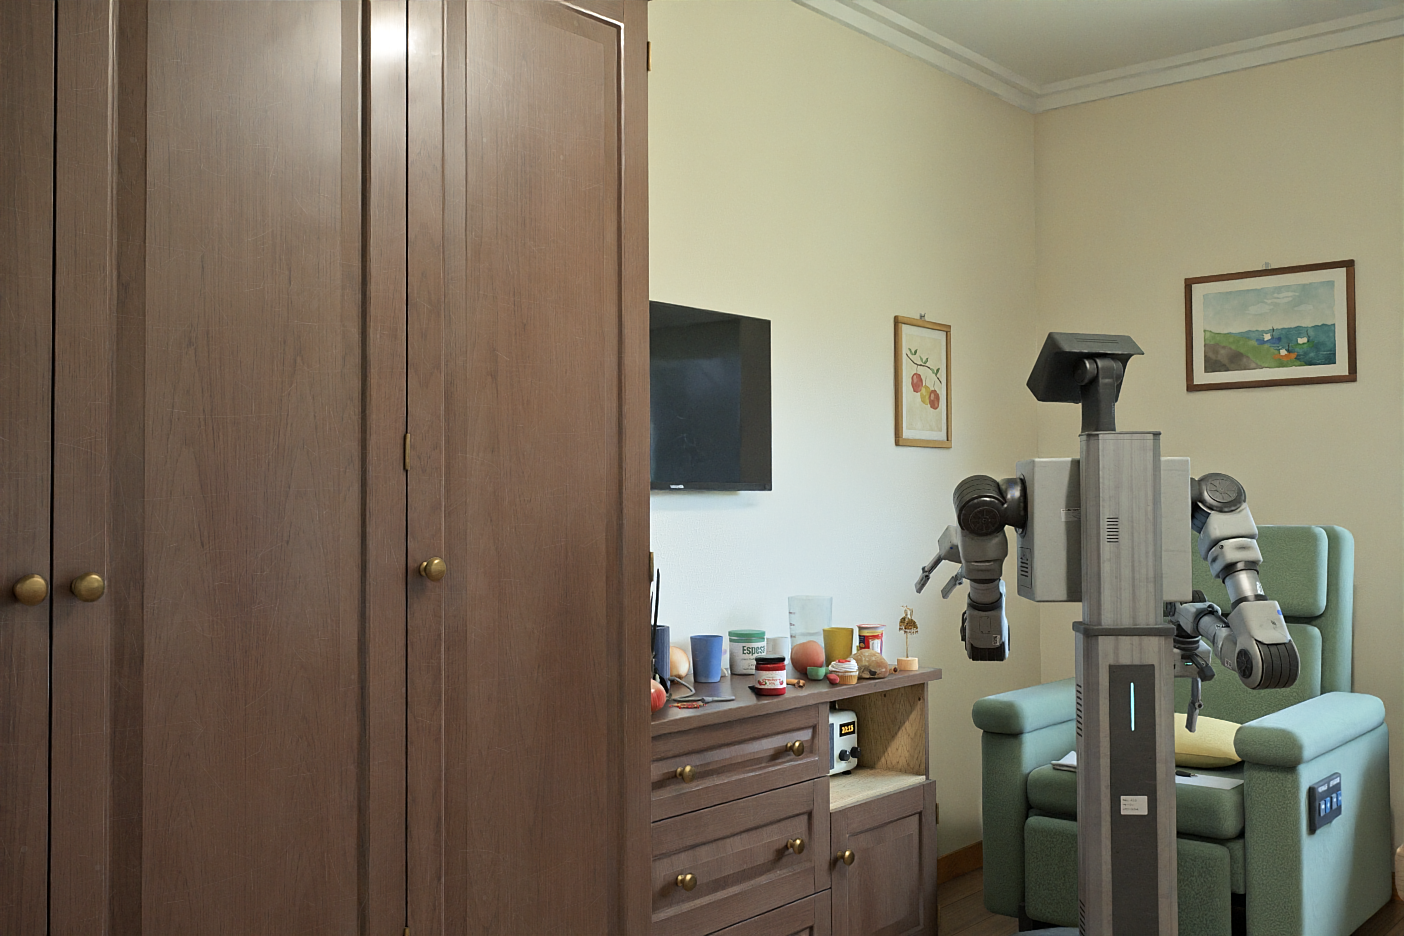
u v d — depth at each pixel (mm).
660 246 3148
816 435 3605
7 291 1473
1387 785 3513
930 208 4082
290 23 1751
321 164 1782
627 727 2197
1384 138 3891
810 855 2841
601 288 2177
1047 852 3291
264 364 1711
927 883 3183
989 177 4369
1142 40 4103
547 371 2082
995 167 4402
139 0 1598
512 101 2040
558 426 2097
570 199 2128
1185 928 3067
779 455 3479
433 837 1894
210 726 1643
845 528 3698
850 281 3745
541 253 2078
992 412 4347
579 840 2110
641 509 2234
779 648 3328
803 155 3590
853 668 2955
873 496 3808
